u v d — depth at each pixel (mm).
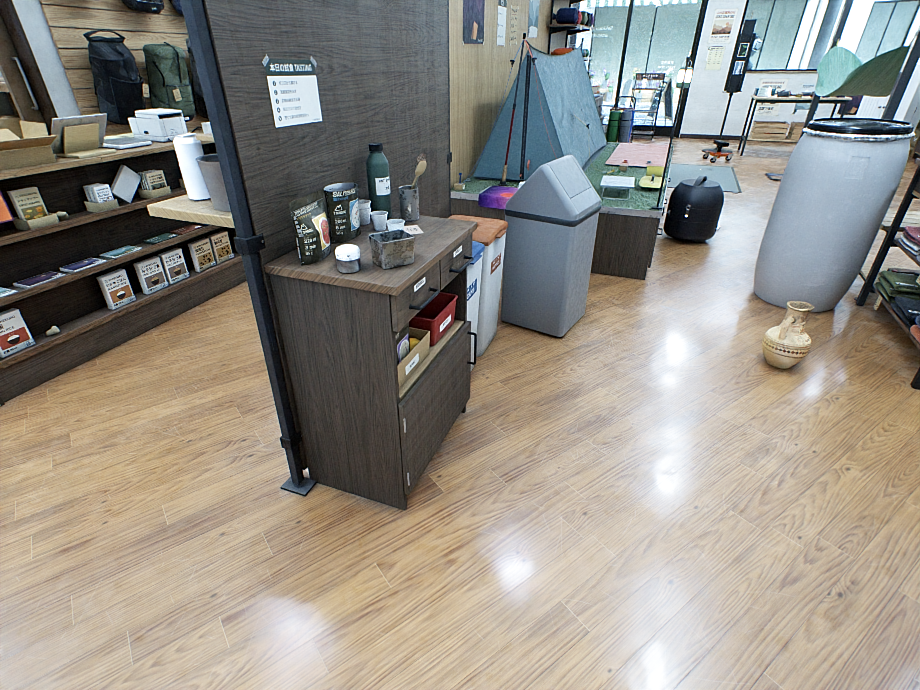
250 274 1344
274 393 1540
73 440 1951
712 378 2325
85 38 3812
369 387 1447
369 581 1434
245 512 1646
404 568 1469
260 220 1320
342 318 1361
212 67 1117
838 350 2547
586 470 1812
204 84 1126
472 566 1475
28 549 1536
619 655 1266
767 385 2280
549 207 2353
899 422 2063
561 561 1491
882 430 2019
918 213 3017
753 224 4367
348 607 1369
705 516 1640
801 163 2672
